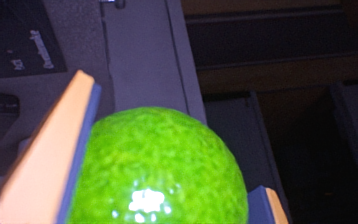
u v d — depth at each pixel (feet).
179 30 3.833
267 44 7.686
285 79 9.818
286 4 6.417
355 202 19.748
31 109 1.878
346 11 6.015
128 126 0.188
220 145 0.209
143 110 0.208
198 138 0.195
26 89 1.660
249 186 9.089
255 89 10.133
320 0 6.488
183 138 0.187
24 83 1.603
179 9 3.945
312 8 6.663
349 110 10.293
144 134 0.182
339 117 10.740
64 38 1.334
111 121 0.199
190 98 3.524
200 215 0.165
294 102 11.900
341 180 19.866
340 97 10.579
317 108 12.118
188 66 3.667
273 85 10.086
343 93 10.501
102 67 1.591
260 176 9.232
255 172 9.258
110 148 0.175
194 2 5.891
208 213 0.168
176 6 3.956
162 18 3.948
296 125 14.890
